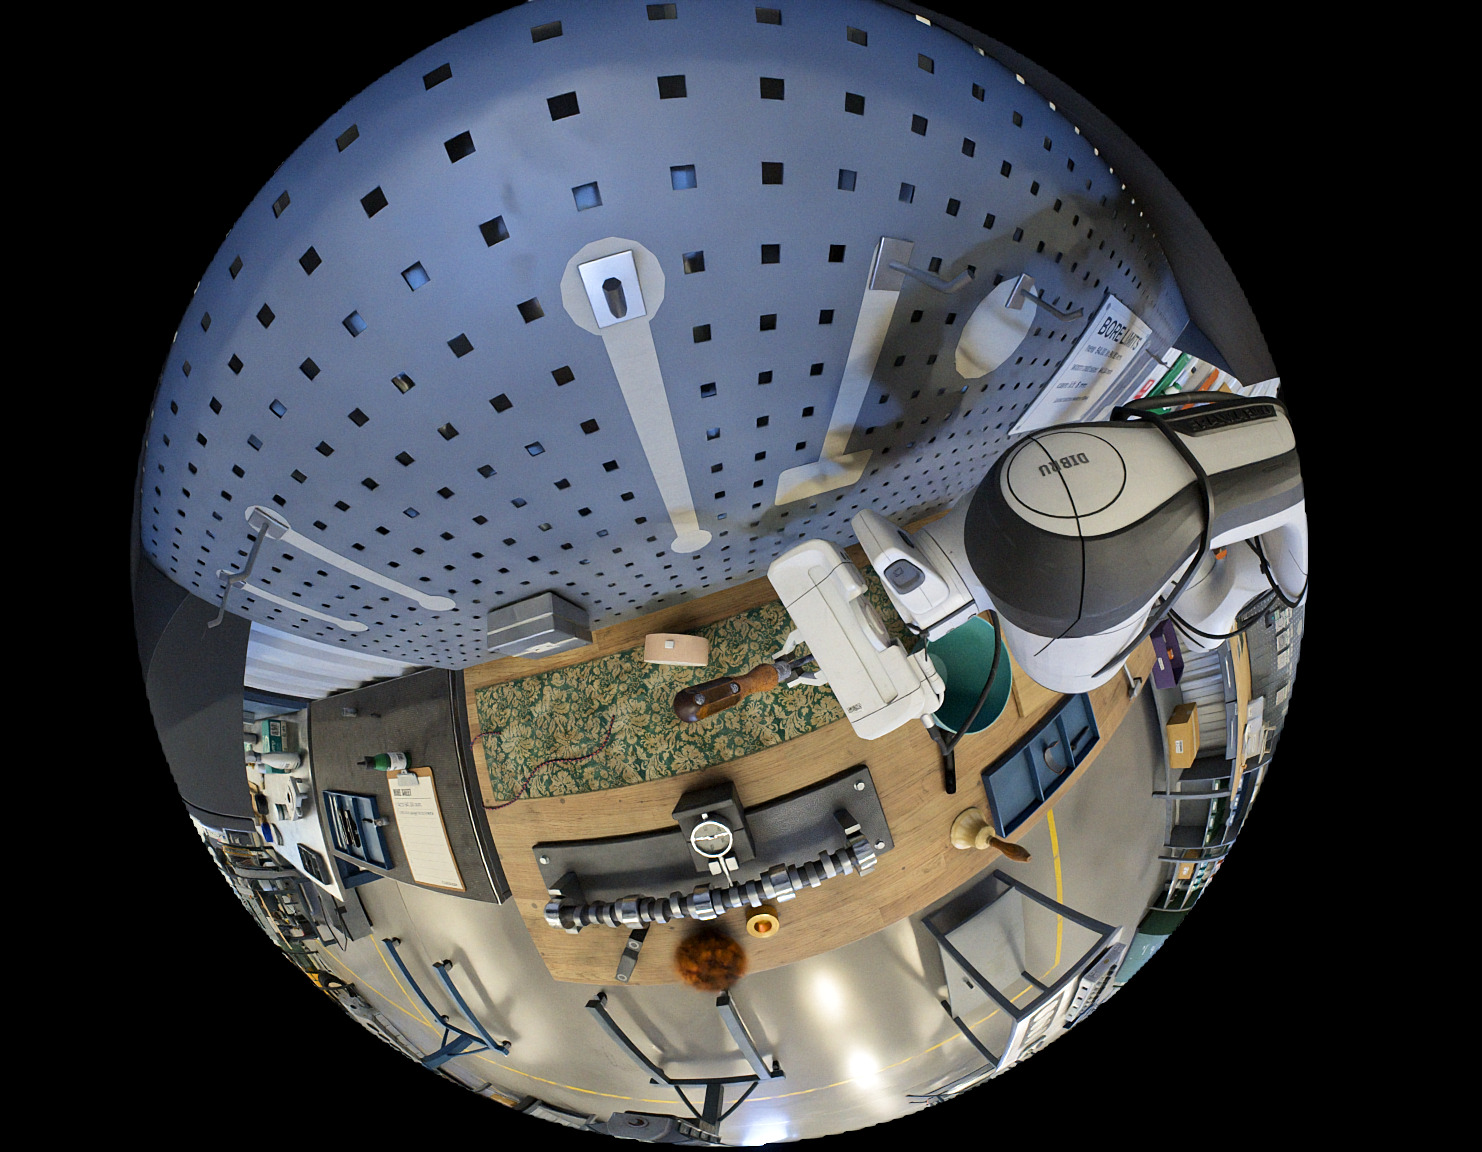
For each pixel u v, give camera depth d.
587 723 0.460
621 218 0.074
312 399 0.062
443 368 0.095
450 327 0.082
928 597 0.186
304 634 0.183
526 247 0.070
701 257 0.127
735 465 0.242
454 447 0.133
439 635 0.325
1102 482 0.056
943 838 0.325
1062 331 0.154
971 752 0.383
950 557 0.182
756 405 0.190
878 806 0.360
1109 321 0.126
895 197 0.075
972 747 0.386
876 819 0.351
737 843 0.321
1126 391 0.290
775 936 0.282
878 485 0.354
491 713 0.467
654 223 0.079
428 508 0.158
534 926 0.280
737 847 0.319
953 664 0.437
